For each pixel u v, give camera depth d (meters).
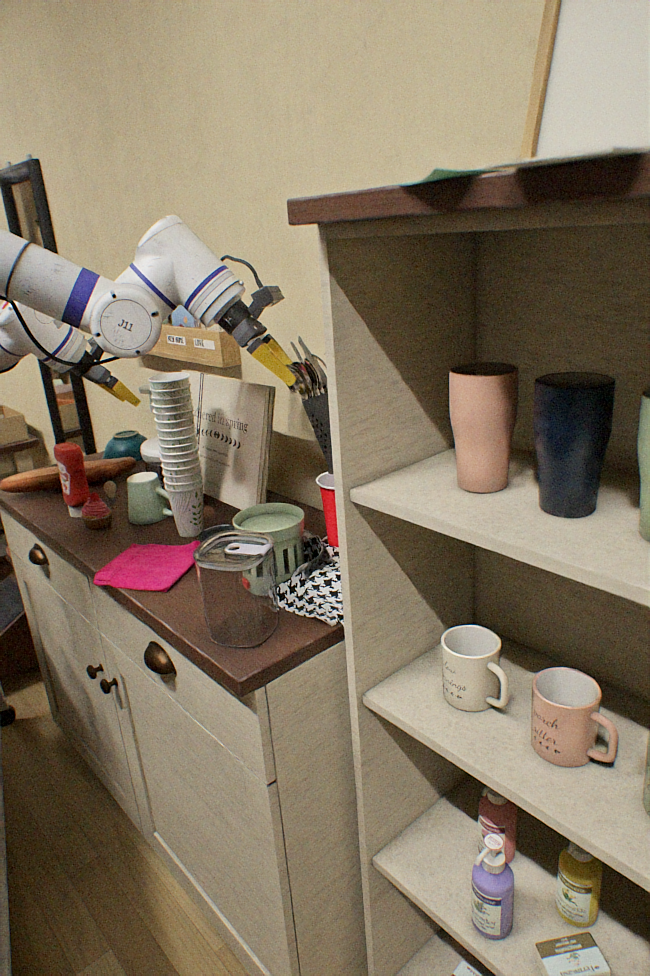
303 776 1.088
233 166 1.406
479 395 0.834
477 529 0.790
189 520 1.401
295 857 1.120
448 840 1.203
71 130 1.910
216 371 1.684
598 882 1.013
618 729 0.950
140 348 0.981
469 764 0.912
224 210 1.472
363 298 0.880
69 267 0.965
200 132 1.459
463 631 1.045
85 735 1.904
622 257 0.848
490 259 0.992
